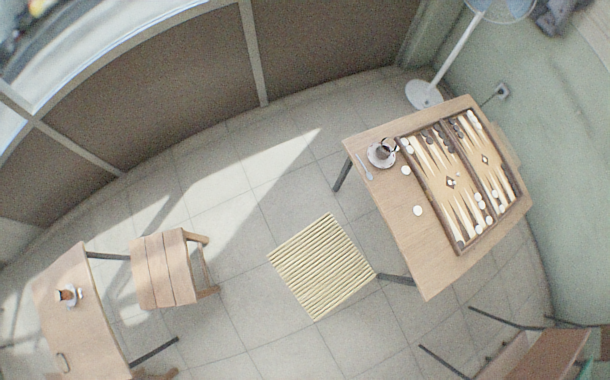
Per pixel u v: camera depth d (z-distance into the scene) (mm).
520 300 1092
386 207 717
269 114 1395
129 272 1098
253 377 979
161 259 826
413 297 1119
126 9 1922
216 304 1085
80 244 657
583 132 628
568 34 458
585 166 674
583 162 682
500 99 1139
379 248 1191
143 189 1240
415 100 1450
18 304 877
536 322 1033
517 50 831
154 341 995
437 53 1455
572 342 324
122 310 1028
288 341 1046
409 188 737
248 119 1382
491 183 748
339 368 1007
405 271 1158
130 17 1834
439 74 1239
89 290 610
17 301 882
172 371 906
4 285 887
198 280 1115
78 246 654
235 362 999
